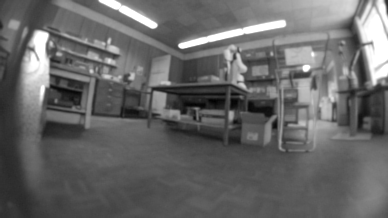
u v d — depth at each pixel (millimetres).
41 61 774
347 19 2338
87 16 3347
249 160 1058
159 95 4548
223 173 819
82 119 1759
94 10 3494
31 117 677
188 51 6289
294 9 2795
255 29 3882
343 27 2700
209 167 925
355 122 1184
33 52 721
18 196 60
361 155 568
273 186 583
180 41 5386
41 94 762
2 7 1354
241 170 857
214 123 1992
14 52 96
